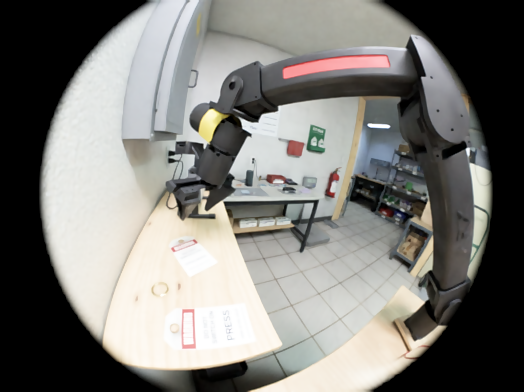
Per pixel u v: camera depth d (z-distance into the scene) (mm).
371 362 100
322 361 121
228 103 177
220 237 389
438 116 69
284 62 139
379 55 90
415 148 126
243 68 162
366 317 839
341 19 630
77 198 107
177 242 328
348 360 115
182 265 265
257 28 955
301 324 833
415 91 91
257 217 1906
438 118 69
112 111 165
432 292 113
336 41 943
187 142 240
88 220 129
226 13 726
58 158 66
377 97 1775
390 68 89
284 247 1751
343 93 145
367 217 3079
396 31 480
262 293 1086
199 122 220
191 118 229
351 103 1969
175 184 187
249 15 766
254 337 158
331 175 2201
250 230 1586
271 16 768
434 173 101
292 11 673
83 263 100
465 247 72
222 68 1193
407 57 73
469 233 69
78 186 109
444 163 83
